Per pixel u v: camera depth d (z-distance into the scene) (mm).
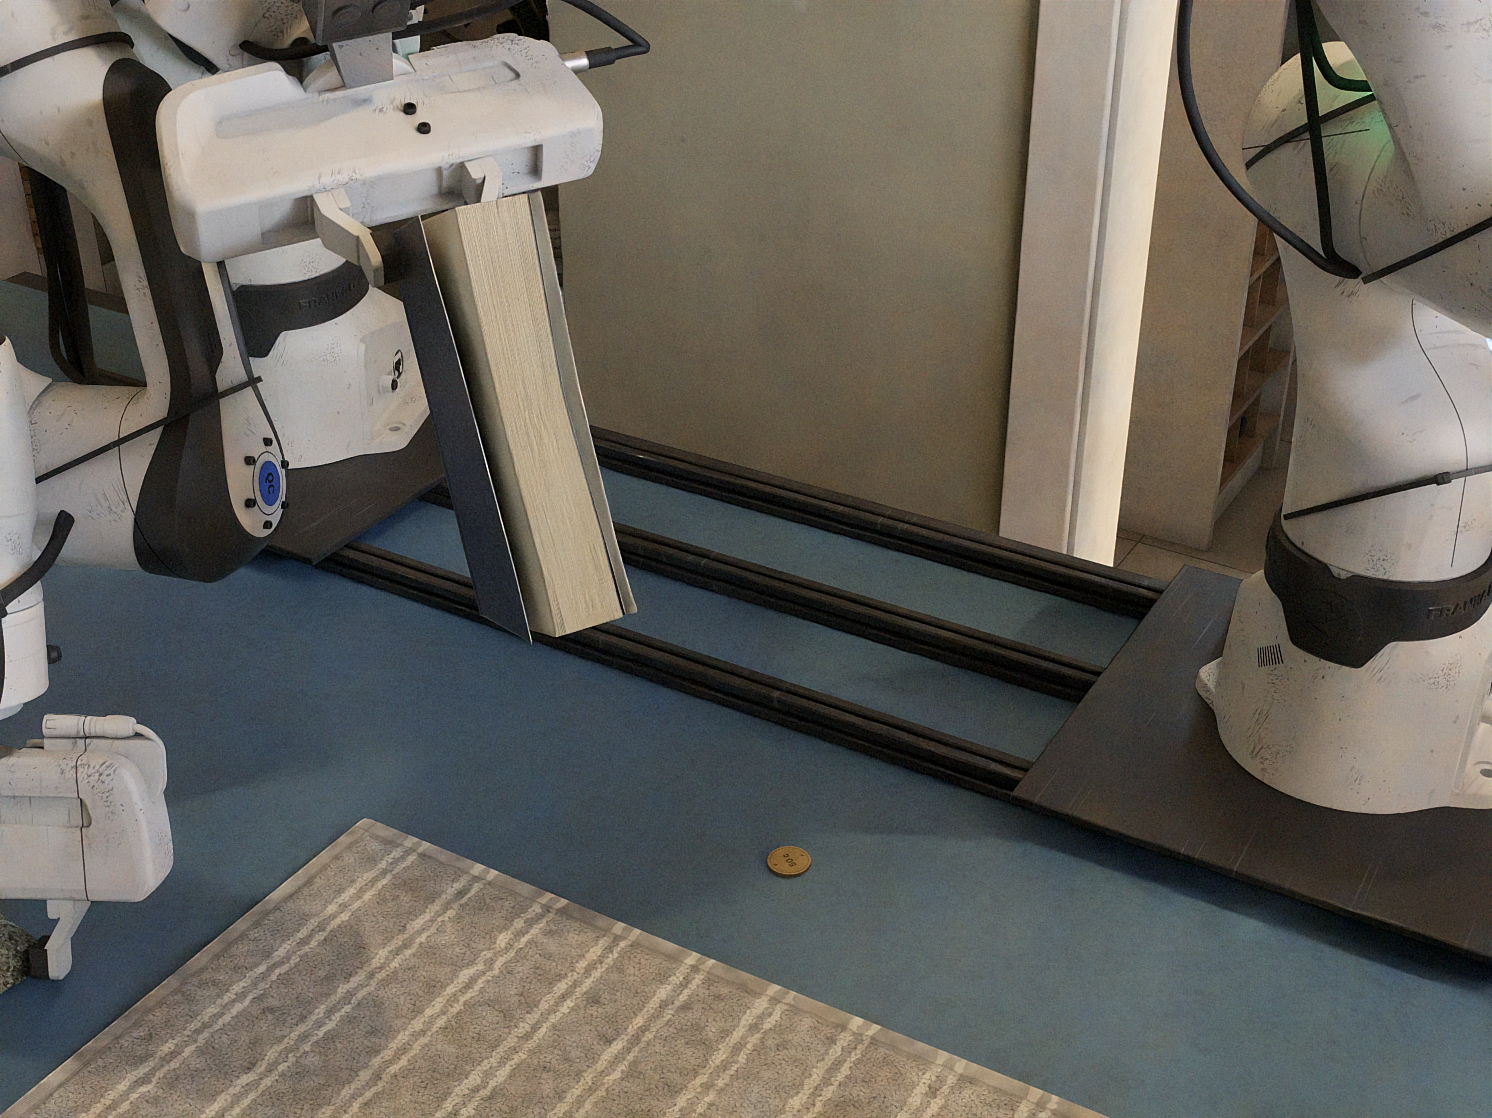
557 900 993
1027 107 1635
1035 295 1700
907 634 1200
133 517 919
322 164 815
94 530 928
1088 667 1155
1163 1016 922
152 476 910
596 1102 870
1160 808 1023
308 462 1375
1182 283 2622
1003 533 1836
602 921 978
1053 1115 862
